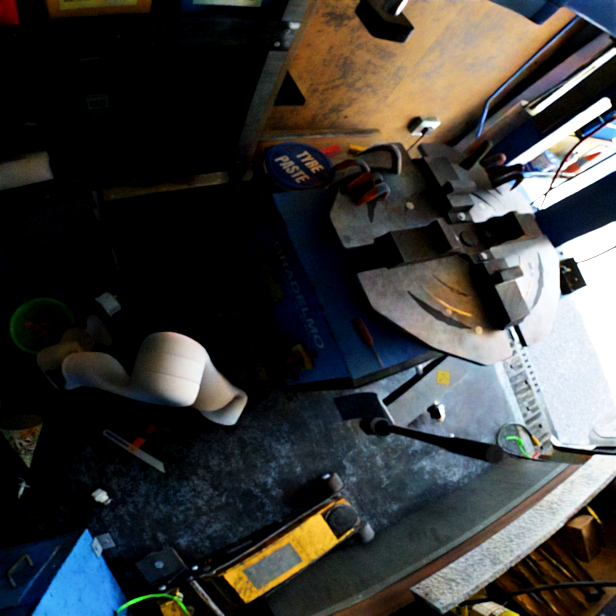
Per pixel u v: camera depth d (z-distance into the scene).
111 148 0.648
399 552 0.996
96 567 0.799
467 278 0.705
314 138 1.090
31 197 0.576
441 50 0.835
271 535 0.974
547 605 0.667
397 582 0.844
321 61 0.797
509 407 1.509
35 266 0.847
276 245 0.802
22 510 0.867
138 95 0.700
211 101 0.753
